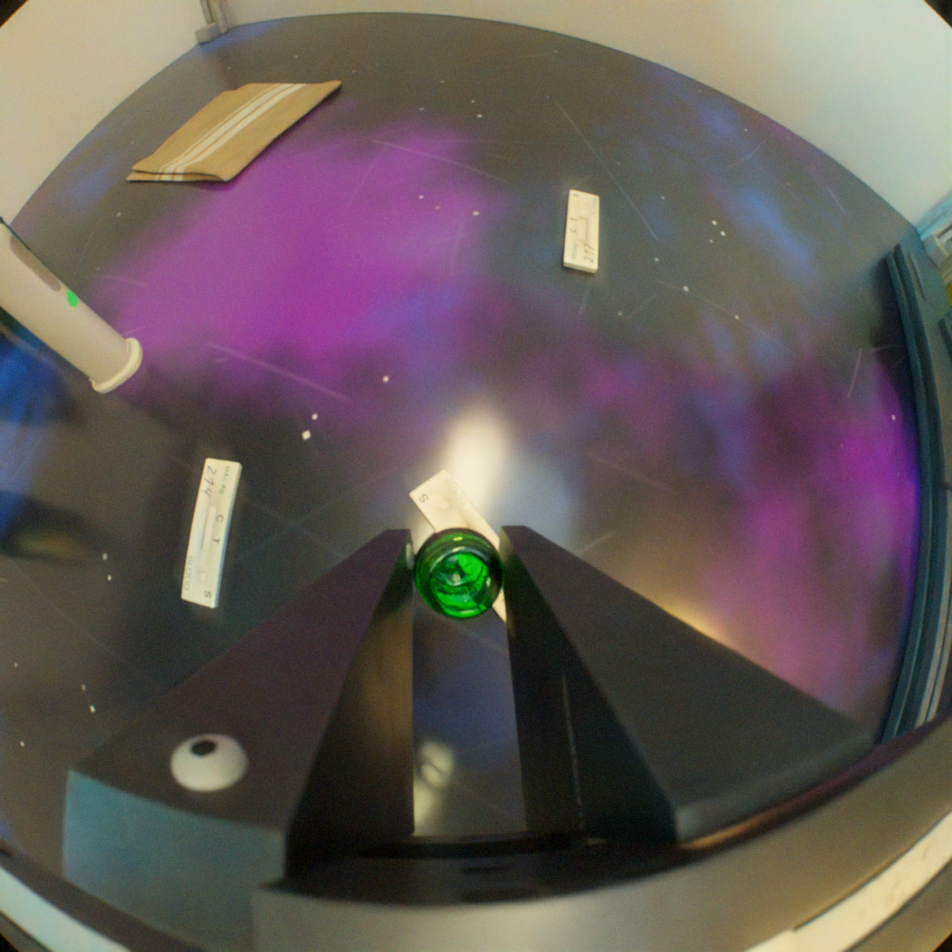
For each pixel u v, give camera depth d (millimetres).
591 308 228
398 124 262
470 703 179
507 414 210
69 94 206
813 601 198
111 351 182
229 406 203
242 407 204
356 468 200
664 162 270
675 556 199
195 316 215
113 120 280
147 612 177
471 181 247
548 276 231
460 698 180
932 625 173
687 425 215
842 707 183
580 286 231
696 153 280
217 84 287
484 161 254
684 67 320
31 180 237
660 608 53
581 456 208
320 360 212
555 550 87
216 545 183
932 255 301
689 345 227
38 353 205
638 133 279
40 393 198
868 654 191
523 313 224
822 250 267
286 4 317
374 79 282
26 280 108
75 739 152
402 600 88
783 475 213
